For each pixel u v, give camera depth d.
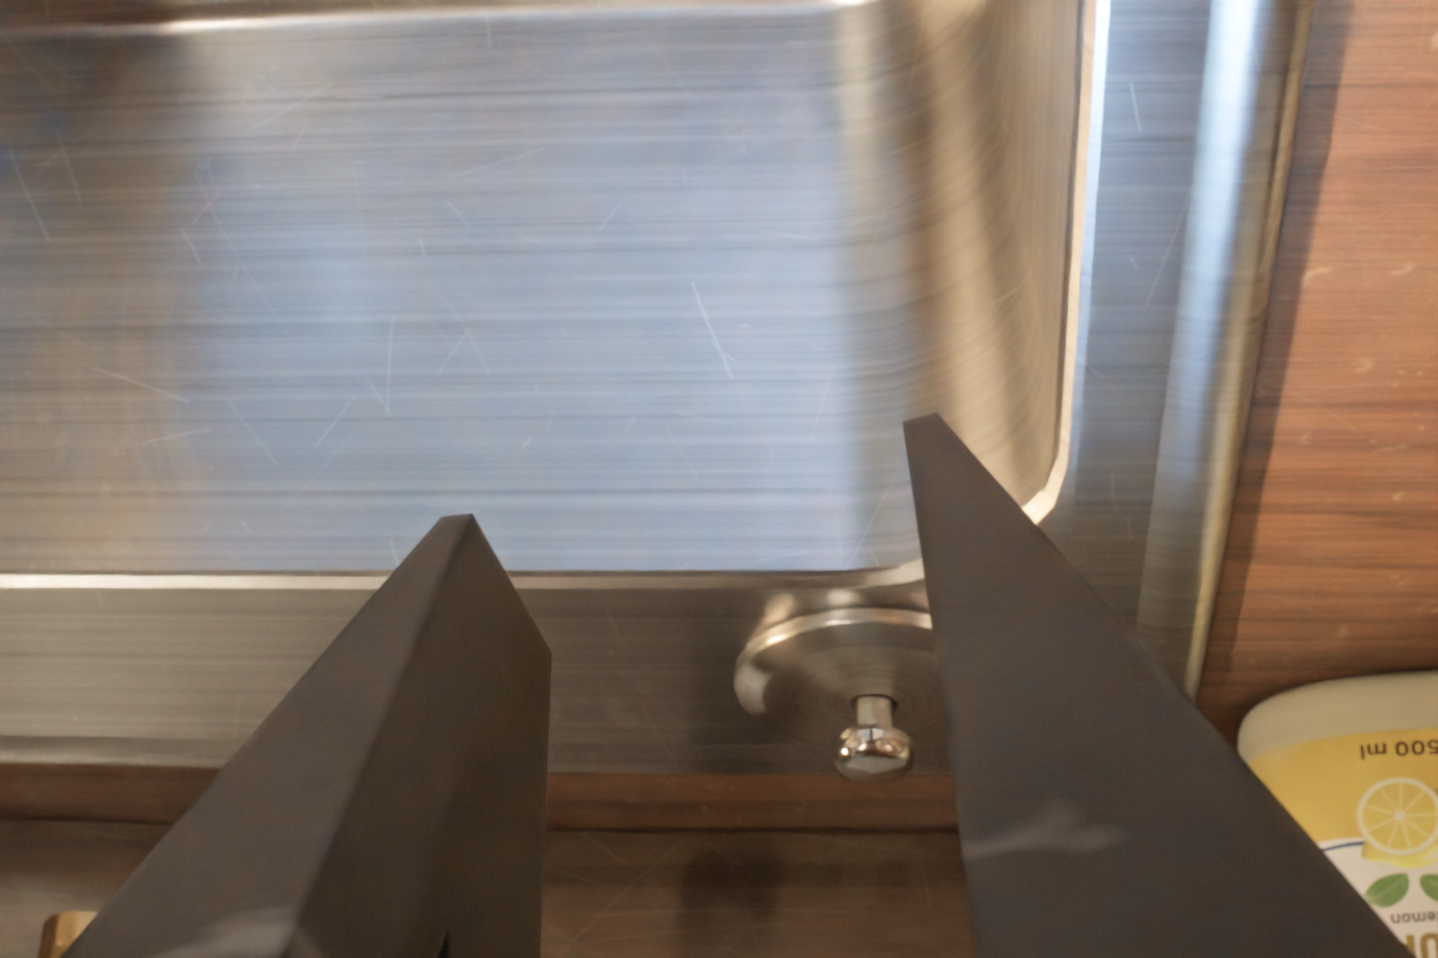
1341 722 0.584
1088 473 0.519
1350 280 0.464
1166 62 0.412
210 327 0.612
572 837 0.683
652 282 0.607
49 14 0.662
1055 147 0.466
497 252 0.615
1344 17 0.404
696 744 0.634
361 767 0.095
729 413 0.587
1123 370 0.488
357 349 0.605
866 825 0.676
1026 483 0.540
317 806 0.094
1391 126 0.426
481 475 0.584
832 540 0.567
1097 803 0.081
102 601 0.586
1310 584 0.558
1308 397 0.497
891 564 0.561
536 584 0.571
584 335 0.601
